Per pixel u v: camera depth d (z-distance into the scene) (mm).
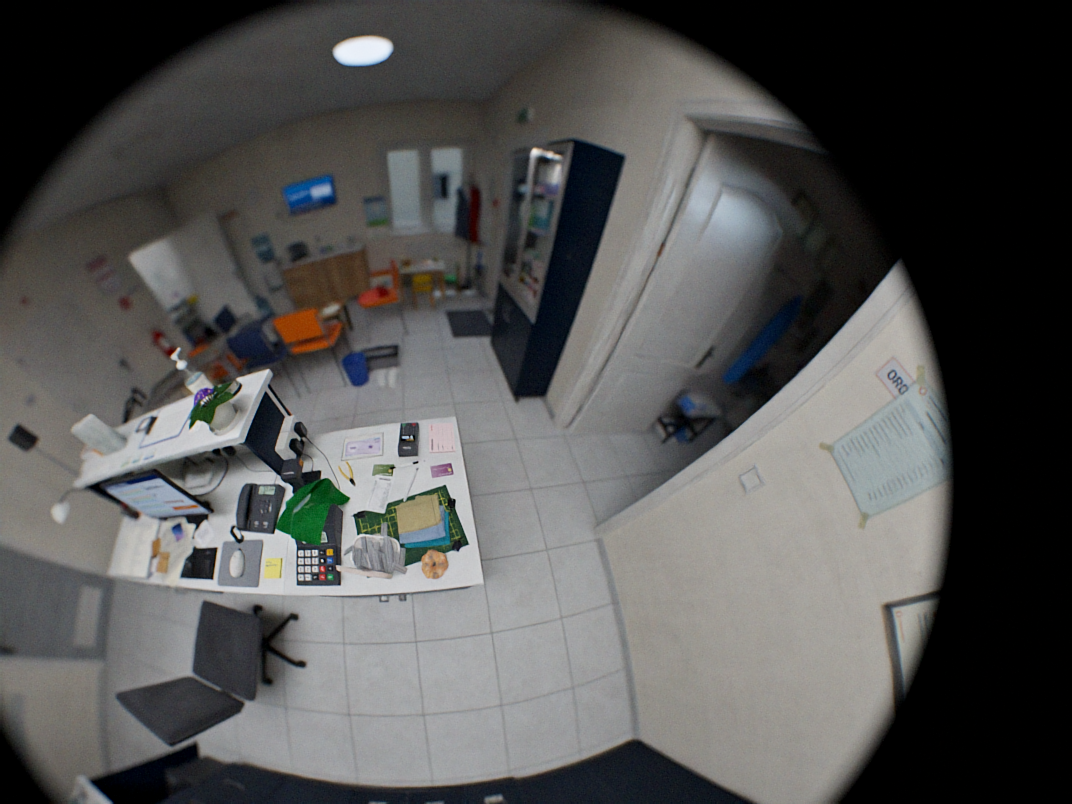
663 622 875
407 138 1492
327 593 723
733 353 1212
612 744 871
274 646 1207
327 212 2214
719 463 606
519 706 1062
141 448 587
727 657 496
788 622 304
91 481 544
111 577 1243
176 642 1118
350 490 898
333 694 1096
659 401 1582
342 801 642
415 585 739
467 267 3310
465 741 975
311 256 2590
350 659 1203
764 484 437
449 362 2382
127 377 1491
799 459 317
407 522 817
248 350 1651
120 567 685
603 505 1625
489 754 929
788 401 323
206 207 1502
